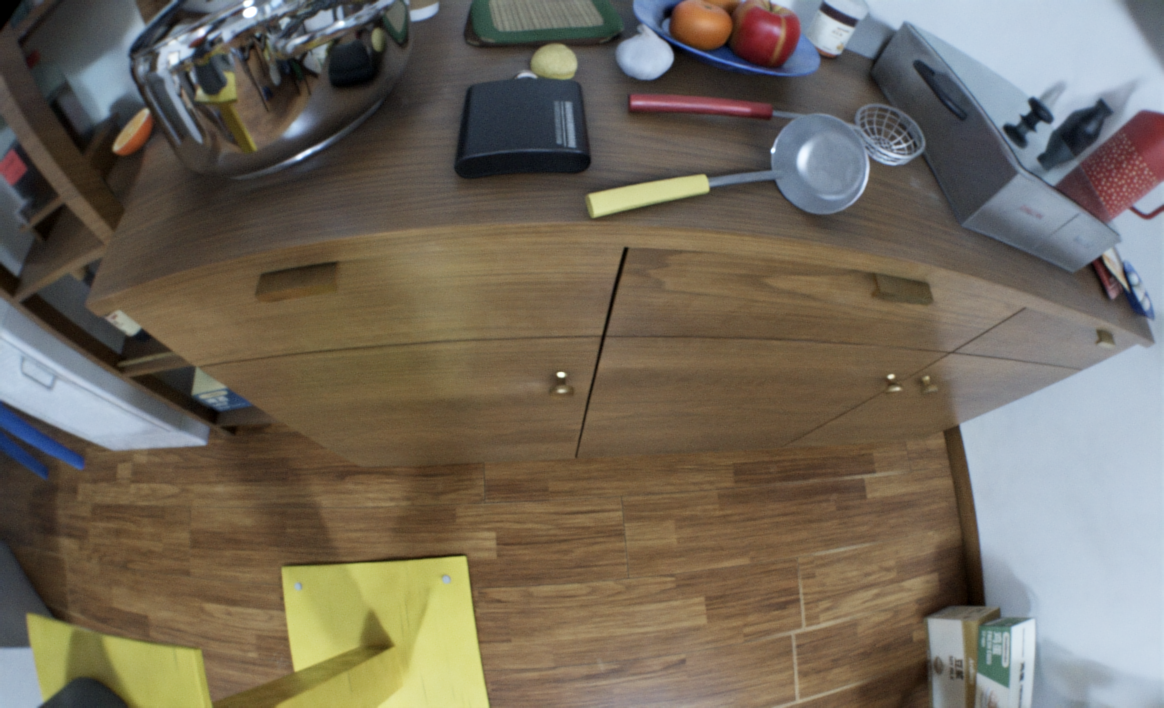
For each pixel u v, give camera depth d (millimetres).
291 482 947
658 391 652
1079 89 392
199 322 300
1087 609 763
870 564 1176
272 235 238
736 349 532
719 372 600
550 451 942
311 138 231
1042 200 309
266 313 322
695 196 305
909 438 1186
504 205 274
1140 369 632
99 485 765
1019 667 829
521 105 272
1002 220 353
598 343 487
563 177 289
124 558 749
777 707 1030
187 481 869
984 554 1161
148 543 789
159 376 692
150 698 174
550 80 286
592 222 282
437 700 884
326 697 534
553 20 338
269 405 521
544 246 318
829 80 405
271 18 127
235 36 119
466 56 315
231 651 794
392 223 257
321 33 146
